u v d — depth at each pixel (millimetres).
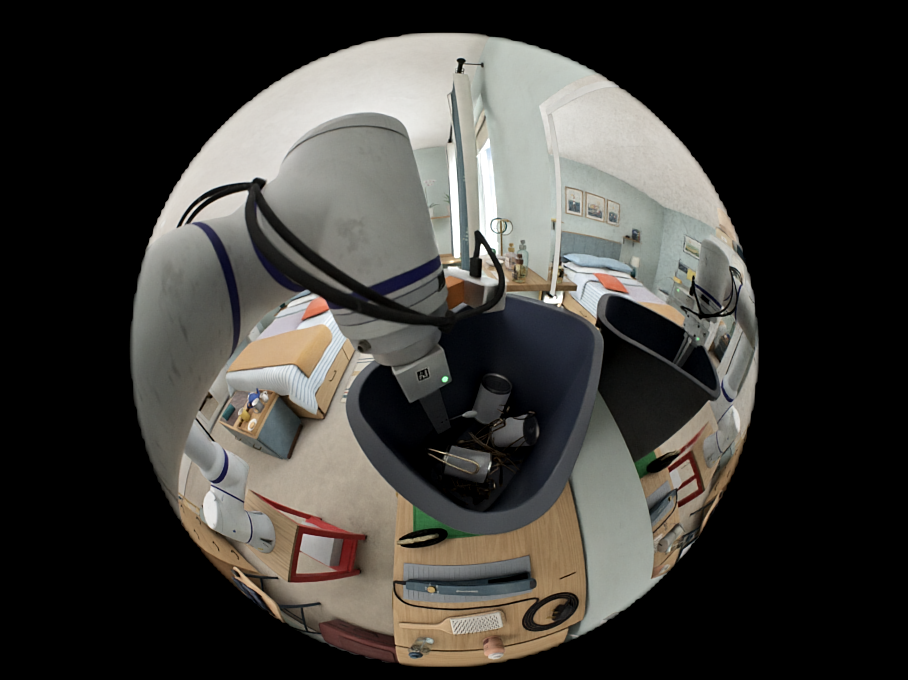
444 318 135
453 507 114
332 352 1702
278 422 1122
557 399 380
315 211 70
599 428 304
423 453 412
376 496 982
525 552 253
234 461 323
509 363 463
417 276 114
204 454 182
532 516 97
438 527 339
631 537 102
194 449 145
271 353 1313
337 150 53
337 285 102
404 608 145
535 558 232
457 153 664
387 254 97
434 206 2080
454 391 427
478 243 154
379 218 85
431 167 1726
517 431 414
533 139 289
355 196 73
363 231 85
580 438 138
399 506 390
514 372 466
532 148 320
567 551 219
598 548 168
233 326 61
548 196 366
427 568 248
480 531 96
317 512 830
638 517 115
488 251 151
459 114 399
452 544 302
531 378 436
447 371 178
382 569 574
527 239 584
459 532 324
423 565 256
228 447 1077
